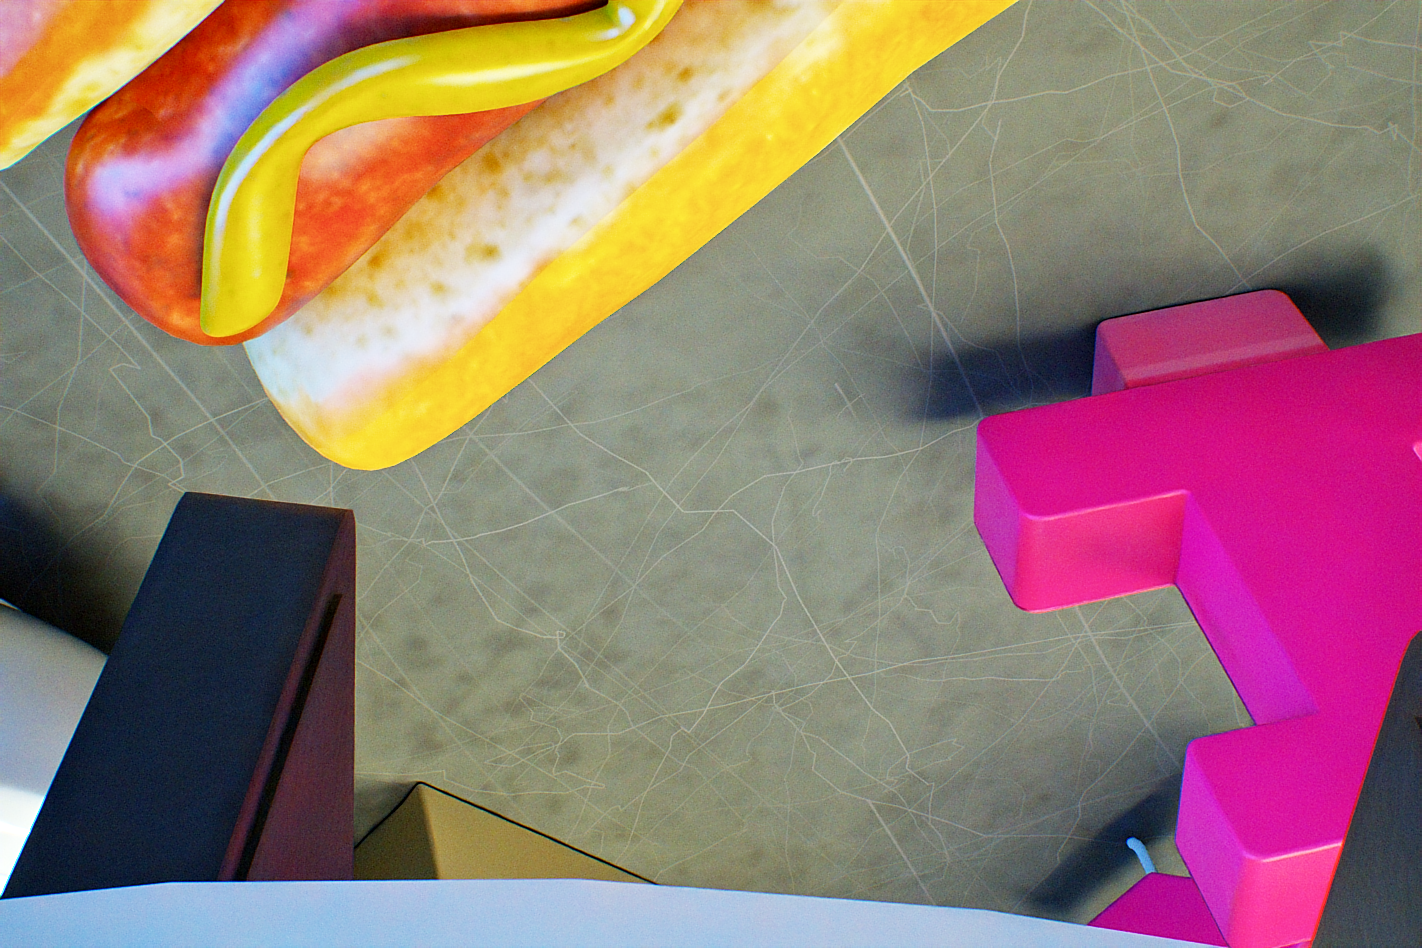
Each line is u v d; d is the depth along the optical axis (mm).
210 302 170
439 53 163
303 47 167
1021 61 236
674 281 244
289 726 55
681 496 263
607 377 250
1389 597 226
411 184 174
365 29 166
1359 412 246
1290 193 256
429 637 267
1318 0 240
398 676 270
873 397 260
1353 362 252
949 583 282
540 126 182
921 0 174
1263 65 244
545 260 180
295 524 59
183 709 53
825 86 176
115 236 172
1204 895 217
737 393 255
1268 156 252
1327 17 242
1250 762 212
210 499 60
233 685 54
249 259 168
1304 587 228
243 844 52
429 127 170
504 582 265
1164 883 307
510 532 260
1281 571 229
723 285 245
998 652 292
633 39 165
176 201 170
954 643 289
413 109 165
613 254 181
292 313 182
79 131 174
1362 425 245
